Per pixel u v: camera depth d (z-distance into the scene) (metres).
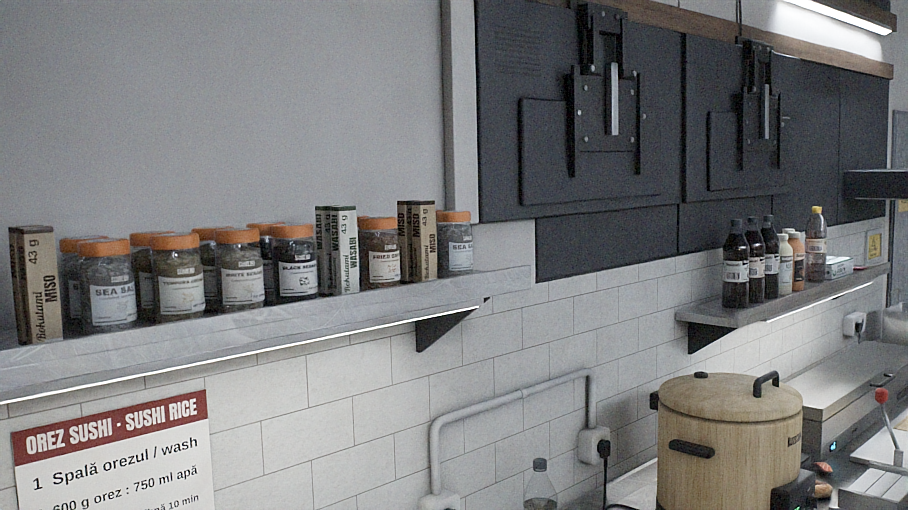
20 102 1.057
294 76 1.363
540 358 1.896
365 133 1.481
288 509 1.413
